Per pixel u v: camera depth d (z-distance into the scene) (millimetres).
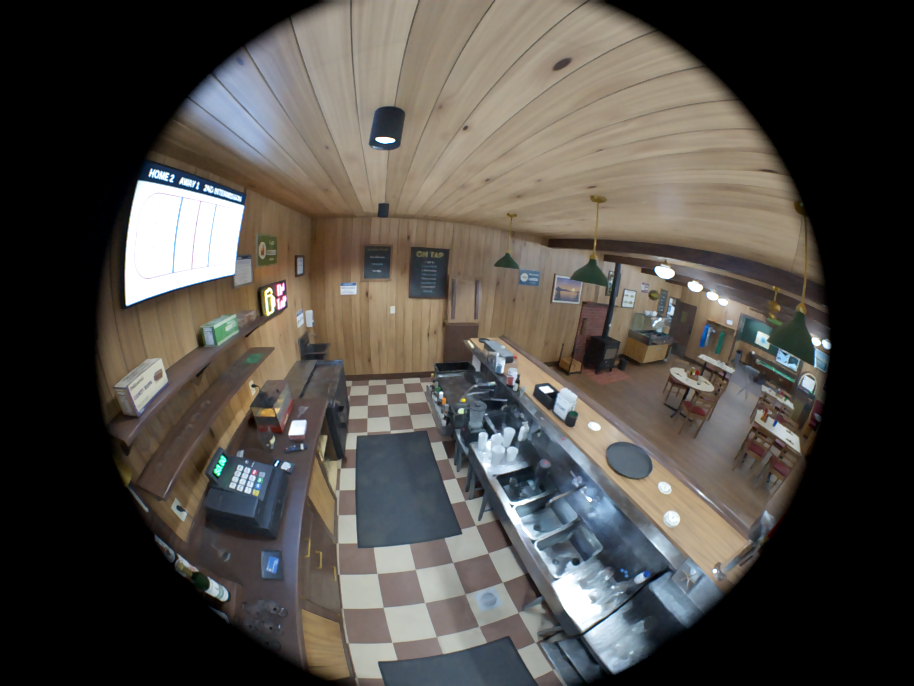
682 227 1264
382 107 574
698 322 5924
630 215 1503
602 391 4212
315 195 1696
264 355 1393
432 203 2297
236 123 367
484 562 1369
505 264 2581
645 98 302
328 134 712
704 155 389
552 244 4077
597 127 559
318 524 1062
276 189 1301
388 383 3988
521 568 1301
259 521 624
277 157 793
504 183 1469
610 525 1010
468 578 1226
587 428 1533
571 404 1567
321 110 515
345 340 3655
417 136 842
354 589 984
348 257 3250
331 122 617
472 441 1944
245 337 1396
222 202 725
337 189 1623
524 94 479
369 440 2631
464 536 1609
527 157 985
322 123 607
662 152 531
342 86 406
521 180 1356
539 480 1443
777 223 359
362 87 435
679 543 544
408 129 771
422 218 3306
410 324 3922
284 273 2158
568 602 599
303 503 906
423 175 1415
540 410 1793
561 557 1029
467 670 460
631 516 815
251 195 1180
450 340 4034
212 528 493
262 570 456
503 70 375
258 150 646
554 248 4271
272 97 332
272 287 1800
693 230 1204
